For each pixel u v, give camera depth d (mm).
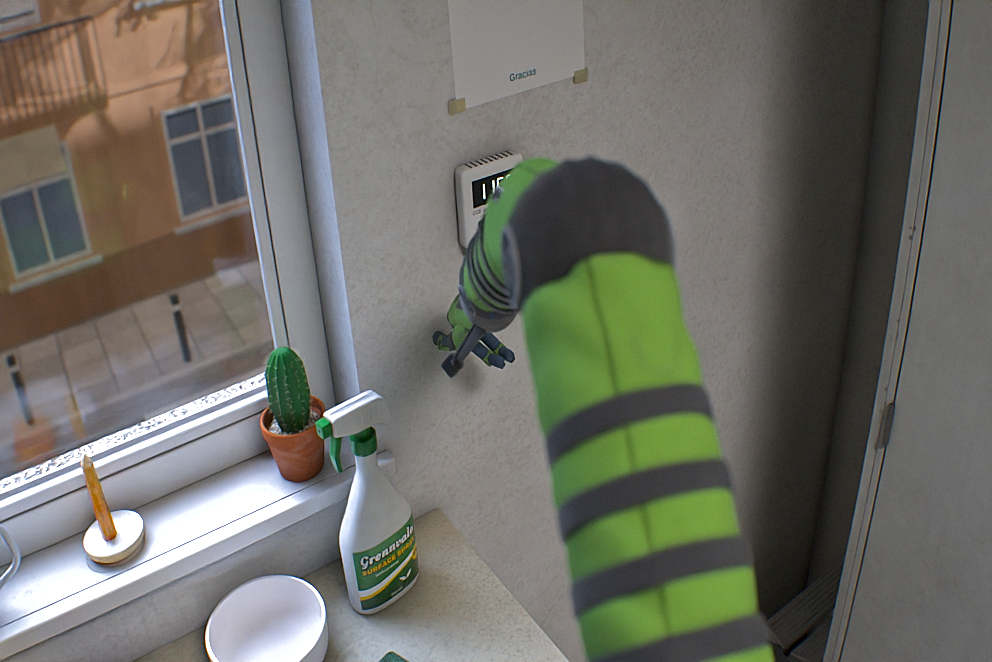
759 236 1484
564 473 442
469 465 1263
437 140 1050
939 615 1152
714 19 1250
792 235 1542
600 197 468
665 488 409
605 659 403
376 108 989
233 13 958
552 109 1134
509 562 1387
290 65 1011
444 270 1121
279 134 1037
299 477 1110
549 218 470
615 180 475
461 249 1125
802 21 1368
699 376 456
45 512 1015
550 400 455
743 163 1395
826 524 1976
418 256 1091
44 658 966
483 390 1229
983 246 962
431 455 1214
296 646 1039
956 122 951
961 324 1016
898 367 1122
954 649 1139
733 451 1664
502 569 1383
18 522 997
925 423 1103
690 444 424
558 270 466
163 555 1013
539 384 468
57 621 935
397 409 1152
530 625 1057
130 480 1070
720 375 1552
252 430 1151
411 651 1036
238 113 1003
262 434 1162
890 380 1139
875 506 1217
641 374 433
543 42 1087
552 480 458
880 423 1173
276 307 1115
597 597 410
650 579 394
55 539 1033
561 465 445
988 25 881
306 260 1115
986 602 1072
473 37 1027
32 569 999
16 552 928
